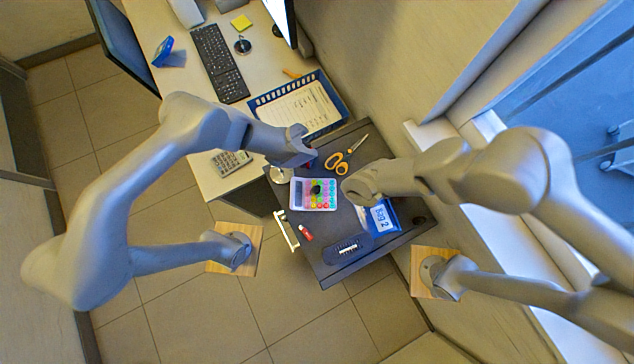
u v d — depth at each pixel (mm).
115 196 244
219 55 1025
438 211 732
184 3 979
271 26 1099
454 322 1044
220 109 318
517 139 216
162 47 950
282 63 1047
